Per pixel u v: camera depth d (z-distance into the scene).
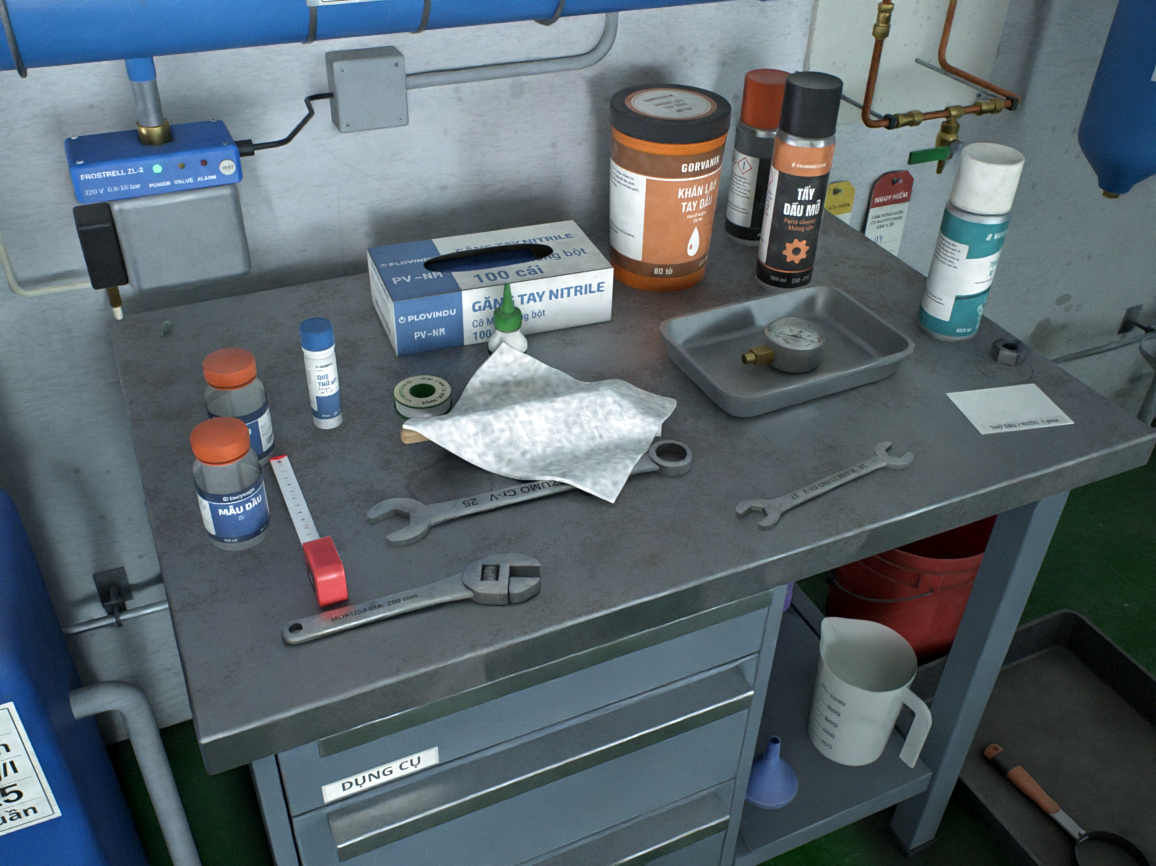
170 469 0.936
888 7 1.194
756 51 1.397
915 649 1.718
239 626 0.790
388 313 1.091
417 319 1.078
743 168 1.277
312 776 0.864
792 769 1.357
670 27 1.324
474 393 1.029
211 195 0.959
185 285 0.996
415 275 1.099
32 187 1.112
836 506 0.924
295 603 0.811
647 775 1.084
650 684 0.997
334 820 0.892
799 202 1.163
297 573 0.837
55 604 1.406
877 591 1.667
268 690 0.743
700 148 1.124
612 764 1.045
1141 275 2.042
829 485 0.939
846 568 1.709
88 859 0.843
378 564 0.848
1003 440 1.011
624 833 1.116
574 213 1.415
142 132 0.929
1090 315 2.043
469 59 1.237
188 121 1.142
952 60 1.532
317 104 1.190
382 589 0.826
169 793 0.992
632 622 0.836
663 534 0.888
